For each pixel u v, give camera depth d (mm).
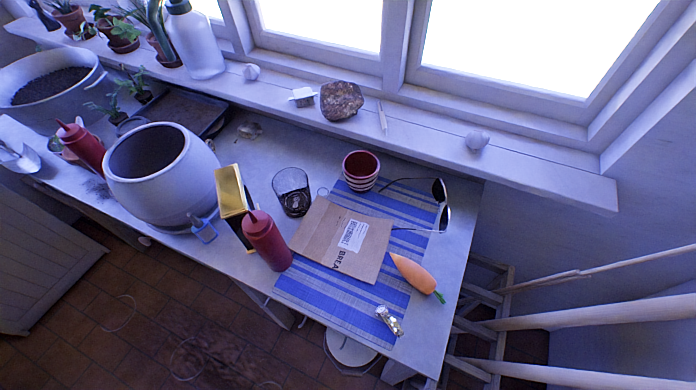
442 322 573
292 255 661
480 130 734
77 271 1458
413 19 677
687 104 484
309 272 637
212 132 854
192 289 1471
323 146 858
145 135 667
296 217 714
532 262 986
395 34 666
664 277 787
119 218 733
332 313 586
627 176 620
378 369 1250
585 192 617
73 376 1266
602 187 624
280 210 733
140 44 1029
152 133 673
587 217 746
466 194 746
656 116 529
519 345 1287
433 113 776
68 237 1370
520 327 657
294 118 802
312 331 1343
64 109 860
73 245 1401
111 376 1262
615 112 594
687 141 524
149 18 712
